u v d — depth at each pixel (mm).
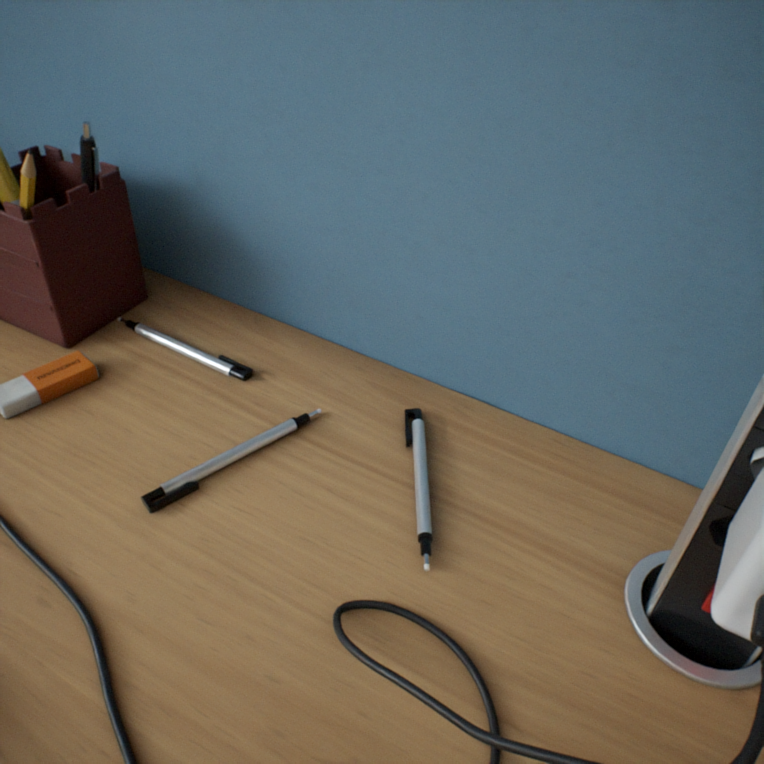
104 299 486
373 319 466
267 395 447
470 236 392
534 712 294
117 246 480
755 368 348
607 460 416
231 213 481
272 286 500
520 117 340
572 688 303
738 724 294
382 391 456
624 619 331
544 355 410
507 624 326
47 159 492
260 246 484
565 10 304
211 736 280
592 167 335
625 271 355
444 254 408
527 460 412
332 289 471
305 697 294
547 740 285
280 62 394
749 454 257
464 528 370
